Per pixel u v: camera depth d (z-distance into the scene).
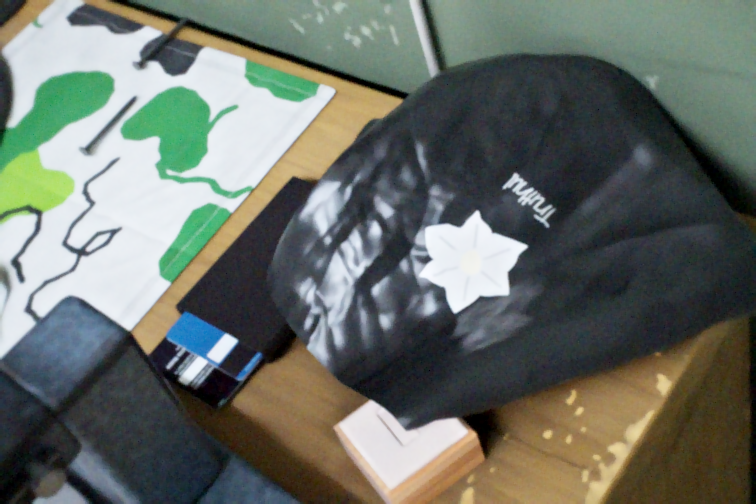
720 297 0.514
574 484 0.502
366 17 0.672
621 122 0.558
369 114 0.666
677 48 0.543
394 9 0.650
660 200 0.540
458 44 0.640
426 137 0.558
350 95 0.679
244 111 0.691
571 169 0.556
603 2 0.549
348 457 0.536
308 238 0.566
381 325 0.558
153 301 0.619
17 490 0.414
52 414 0.422
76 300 0.449
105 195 0.676
